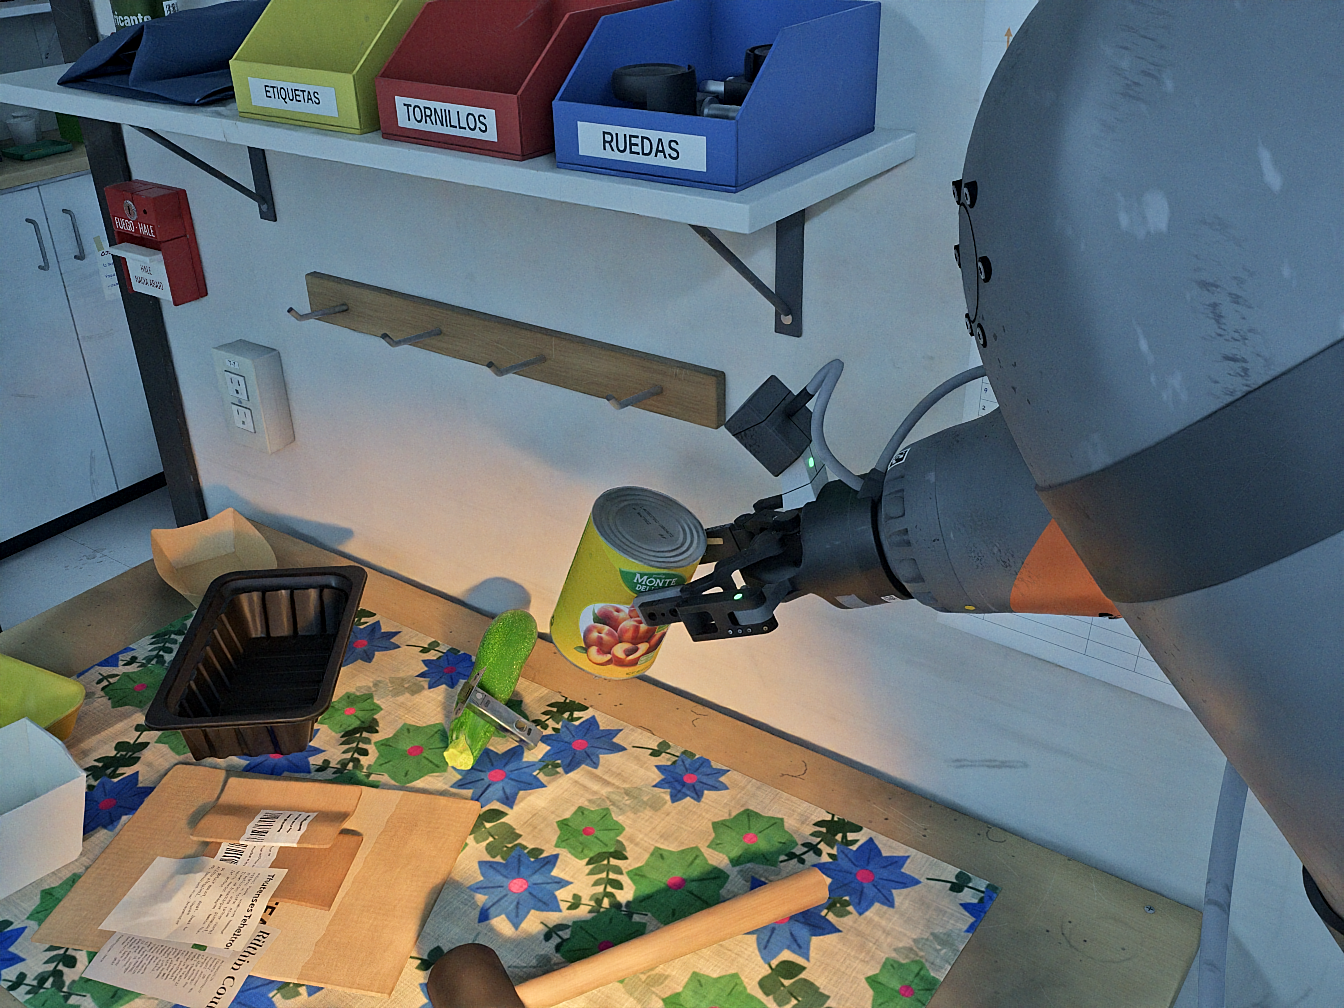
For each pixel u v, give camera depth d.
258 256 1.392
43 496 3.094
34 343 2.974
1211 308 0.213
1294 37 0.206
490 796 1.123
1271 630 0.223
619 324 1.123
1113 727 0.993
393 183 1.219
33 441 3.035
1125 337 0.222
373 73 0.914
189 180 1.409
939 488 0.650
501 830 1.085
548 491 1.269
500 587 1.379
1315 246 0.205
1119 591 0.255
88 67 1.089
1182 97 0.213
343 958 0.961
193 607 1.409
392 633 1.353
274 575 1.340
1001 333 0.251
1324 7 0.204
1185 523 0.225
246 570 1.348
